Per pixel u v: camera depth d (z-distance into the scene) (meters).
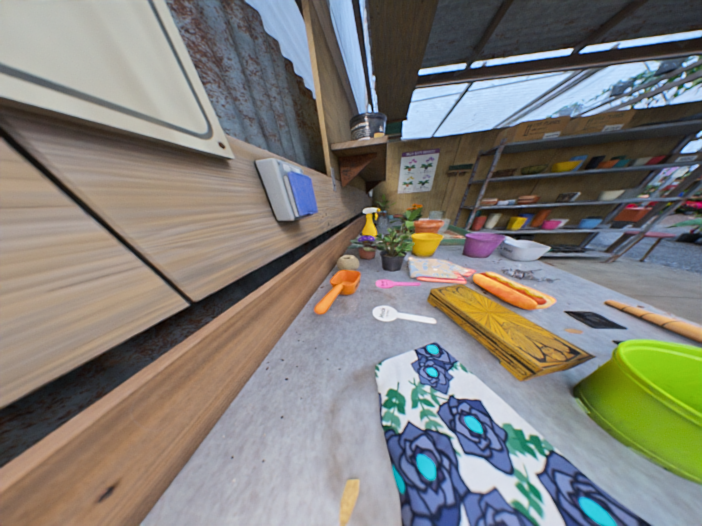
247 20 0.343
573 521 0.114
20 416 0.139
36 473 0.085
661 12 1.073
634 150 1.645
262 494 0.136
